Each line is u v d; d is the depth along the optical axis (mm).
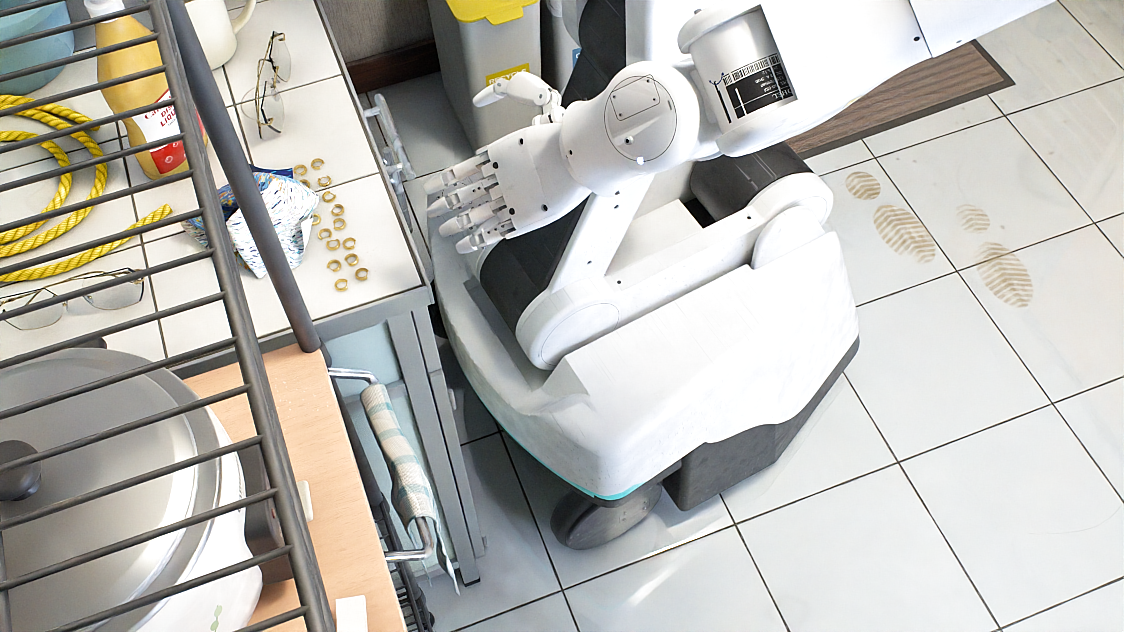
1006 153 2173
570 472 1534
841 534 1750
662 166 765
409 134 2250
